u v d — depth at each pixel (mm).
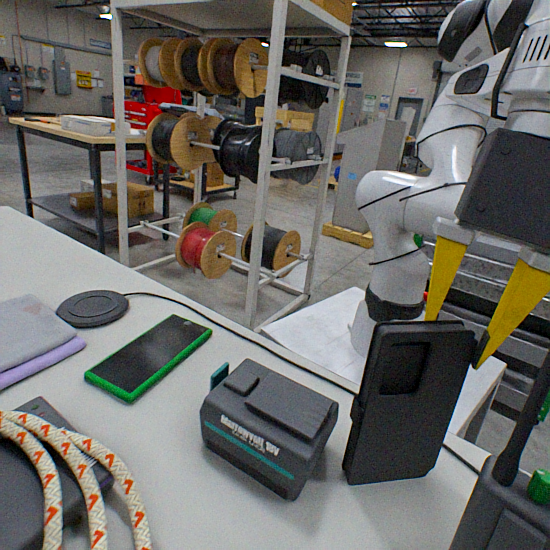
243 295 2399
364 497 324
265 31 2171
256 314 2199
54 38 12543
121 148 2146
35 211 3466
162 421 375
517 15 290
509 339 1544
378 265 724
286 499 312
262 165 1594
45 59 12486
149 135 2043
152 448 345
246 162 1710
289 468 302
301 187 5979
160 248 2972
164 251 2924
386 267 704
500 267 1487
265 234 2235
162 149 2037
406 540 295
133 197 2916
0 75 11124
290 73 1564
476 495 231
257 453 316
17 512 261
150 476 320
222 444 338
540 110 244
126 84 10262
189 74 1841
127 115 4848
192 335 498
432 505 324
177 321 524
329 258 3184
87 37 13433
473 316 1841
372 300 738
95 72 14019
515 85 248
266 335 803
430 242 1642
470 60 649
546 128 242
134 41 15006
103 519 262
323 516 305
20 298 547
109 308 536
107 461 296
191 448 350
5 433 301
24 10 11622
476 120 667
